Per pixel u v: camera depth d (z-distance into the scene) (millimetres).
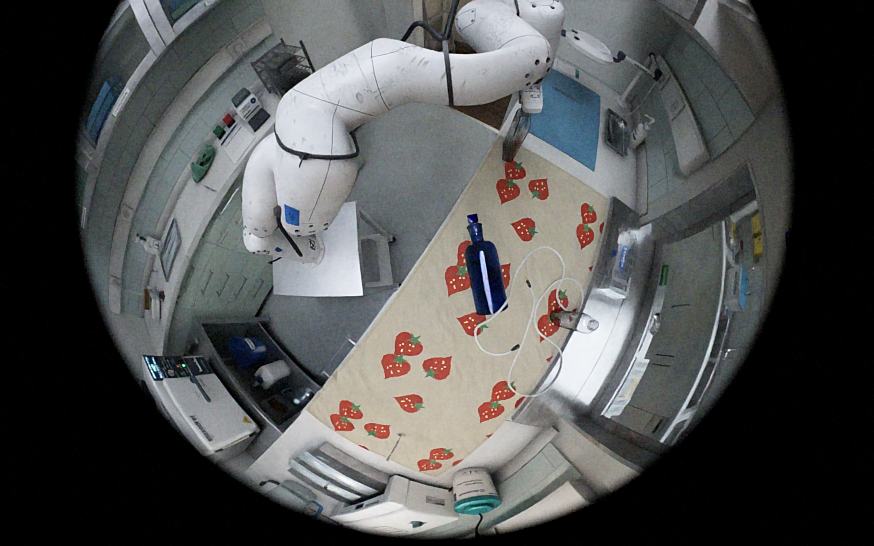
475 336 384
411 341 389
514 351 368
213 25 385
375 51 181
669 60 424
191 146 557
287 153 159
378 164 1643
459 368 355
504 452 195
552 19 185
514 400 297
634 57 611
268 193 273
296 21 781
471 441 233
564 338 368
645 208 462
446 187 1551
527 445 198
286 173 161
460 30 234
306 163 160
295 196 177
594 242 481
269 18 633
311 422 231
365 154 1688
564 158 609
